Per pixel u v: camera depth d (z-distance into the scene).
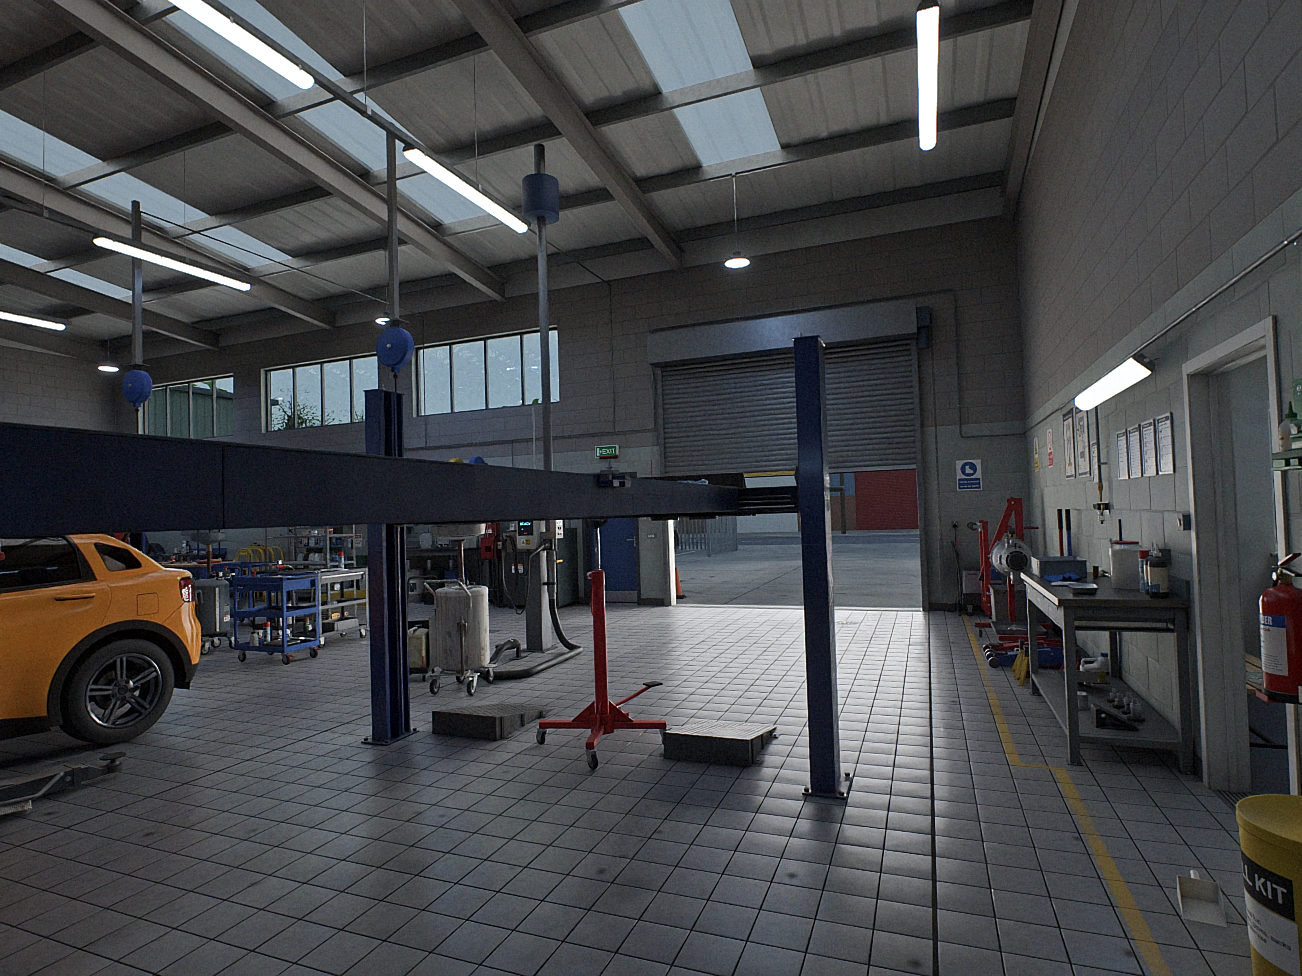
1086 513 5.828
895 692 5.372
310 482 1.138
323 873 2.867
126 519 0.872
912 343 9.478
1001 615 7.485
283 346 13.904
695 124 8.099
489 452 12.072
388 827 3.284
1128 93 4.188
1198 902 2.440
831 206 9.672
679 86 7.471
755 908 2.521
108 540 4.823
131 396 7.865
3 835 3.301
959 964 2.169
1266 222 2.617
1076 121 5.532
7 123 8.104
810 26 6.627
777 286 10.266
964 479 9.301
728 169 8.731
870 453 9.690
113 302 12.677
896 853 2.883
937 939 2.300
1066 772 3.672
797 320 9.713
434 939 2.391
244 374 14.298
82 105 7.744
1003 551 6.954
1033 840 2.948
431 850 3.045
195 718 5.259
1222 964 2.116
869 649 7.018
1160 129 3.688
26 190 8.760
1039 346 7.755
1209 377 3.401
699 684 5.829
